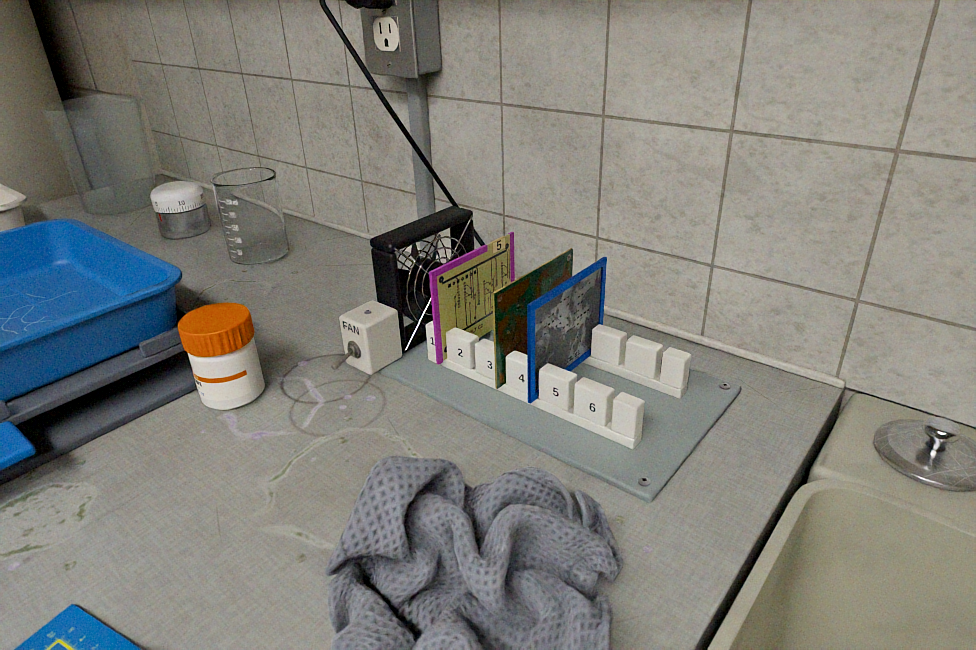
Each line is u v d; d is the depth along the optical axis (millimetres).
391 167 732
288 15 743
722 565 355
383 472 337
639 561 359
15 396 449
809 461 457
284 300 661
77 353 470
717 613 336
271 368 547
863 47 406
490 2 566
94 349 478
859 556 416
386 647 287
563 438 445
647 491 398
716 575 349
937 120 397
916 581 398
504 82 589
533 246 643
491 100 606
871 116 418
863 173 434
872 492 399
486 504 354
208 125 952
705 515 387
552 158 588
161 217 812
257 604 343
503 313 463
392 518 325
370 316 513
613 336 498
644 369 491
